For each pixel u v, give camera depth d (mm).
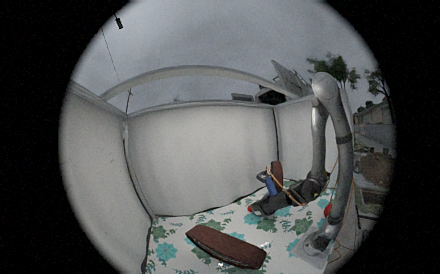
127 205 126
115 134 162
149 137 322
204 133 435
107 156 100
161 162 346
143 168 307
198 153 433
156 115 336
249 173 549
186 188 394
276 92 2865
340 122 65
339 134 73
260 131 583
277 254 83
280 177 362
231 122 504
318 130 128
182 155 399
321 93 87
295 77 1515
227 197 475
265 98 3316
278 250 99
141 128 304
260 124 582
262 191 549
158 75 146
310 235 78
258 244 162
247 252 63
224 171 475
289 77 1284
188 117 413
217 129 464
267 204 270
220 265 78
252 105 535
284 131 612
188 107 411
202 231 111
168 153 363
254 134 576
